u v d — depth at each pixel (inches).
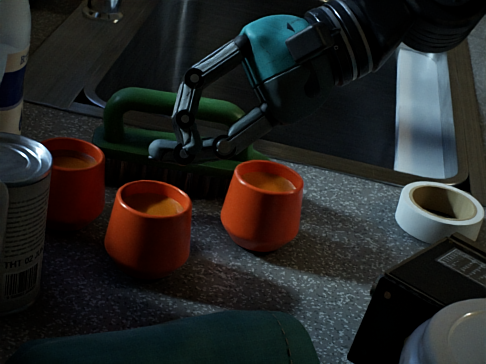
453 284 27.37
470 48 58.10
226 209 34.57
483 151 45.36
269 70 28.79
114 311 30.51
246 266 33.97
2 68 35.92
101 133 37.32
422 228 37.30
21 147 29.37
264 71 28.89
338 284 33.98
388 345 26.85
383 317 26.82
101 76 45.10
